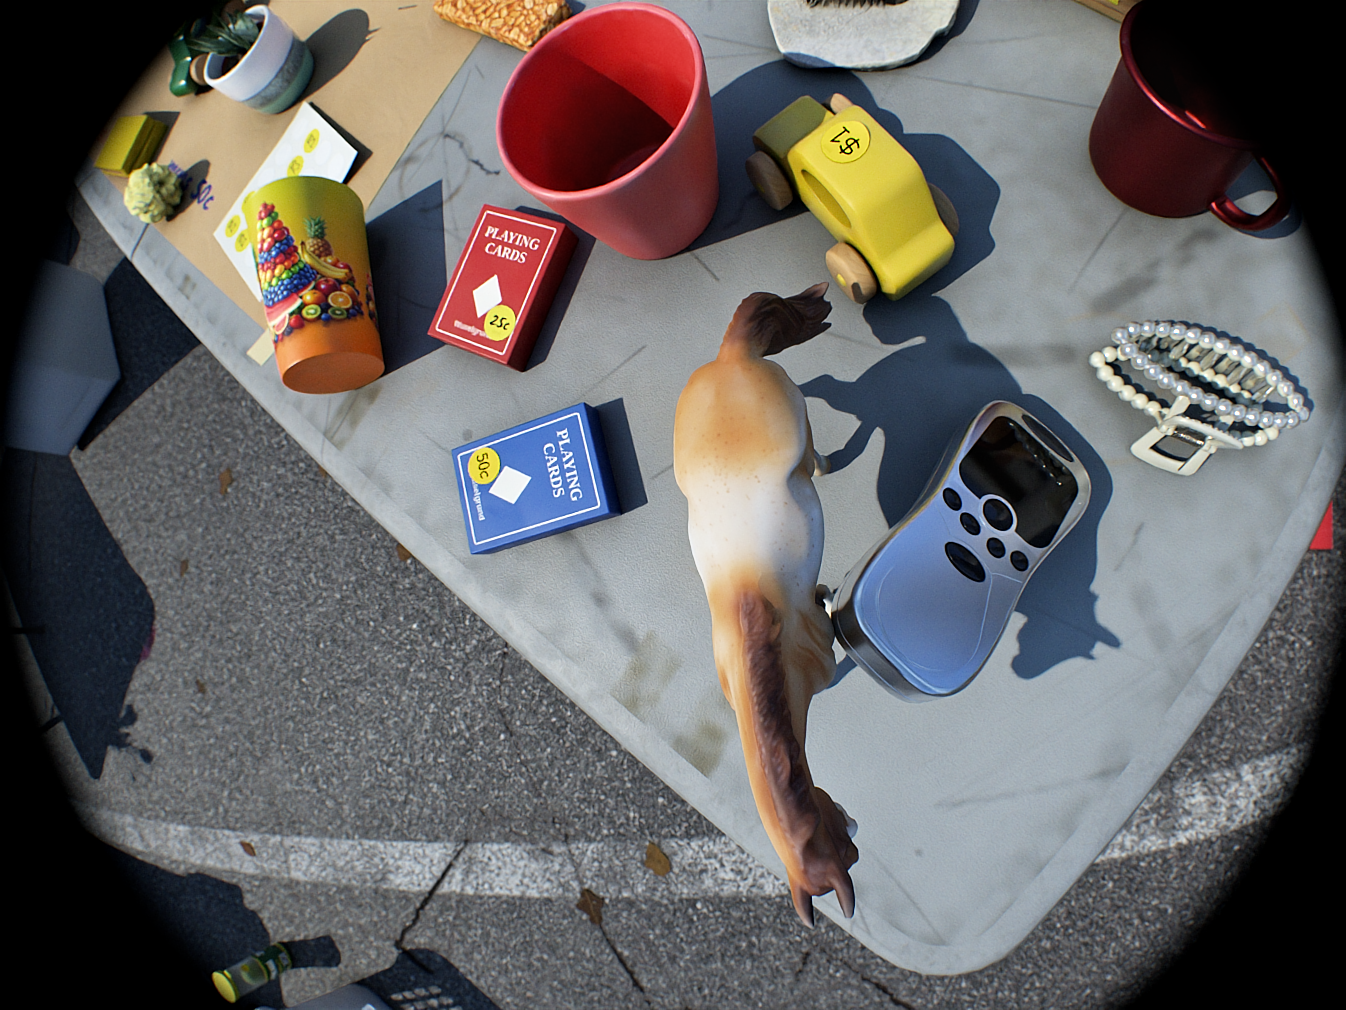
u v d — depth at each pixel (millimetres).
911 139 314
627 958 1054
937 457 297
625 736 330
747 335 215
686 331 341
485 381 377
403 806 1222
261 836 1339
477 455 351
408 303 402
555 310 367
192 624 1465
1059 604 274
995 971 876
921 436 300
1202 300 265
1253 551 249
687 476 205
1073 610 272
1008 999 863
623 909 1066
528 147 294
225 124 497
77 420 1623
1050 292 287
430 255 401
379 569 1290
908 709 290
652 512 337
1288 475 247
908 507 299
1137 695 260
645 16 264
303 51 445
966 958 268
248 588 1409
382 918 1217
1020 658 277
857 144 259
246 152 479
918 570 218
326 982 1253
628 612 336
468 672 1203
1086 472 259
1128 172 257
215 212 482
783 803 157
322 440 414
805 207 328
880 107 320
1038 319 288
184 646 1470
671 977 1028
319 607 1333
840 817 180
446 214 400
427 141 413
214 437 1497
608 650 337
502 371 374
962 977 890
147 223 522
